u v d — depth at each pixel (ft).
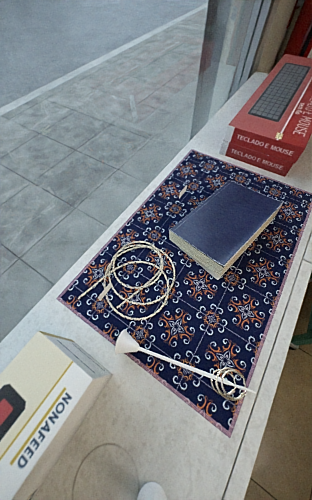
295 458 2.131
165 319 1.005
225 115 1.954
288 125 1.435
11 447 0.549
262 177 1.503
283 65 1.953
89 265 1.165
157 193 1.443
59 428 0.568
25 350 0.669
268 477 2.065
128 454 0.763
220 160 1.612
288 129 1.410
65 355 0.660
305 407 2.342
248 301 1.041
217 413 0.816
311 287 3.060
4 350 0.952
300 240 1.223
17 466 0.530
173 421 0.809
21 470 0.526
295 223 1.284
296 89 1.702
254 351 0.925
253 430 0.795
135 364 0.912
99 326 0.995
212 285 1.088
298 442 2.193
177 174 1.539
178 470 0.739
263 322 0.988
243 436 0.791
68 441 0.756
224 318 1.001
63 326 1.001
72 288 1.097
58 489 0.721
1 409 0.592
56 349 0.669
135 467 0.745
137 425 0.805
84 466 0.749
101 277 1.126
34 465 0.531
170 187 1.471
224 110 2.001
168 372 0.891
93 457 0.761
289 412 2.322
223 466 0.741
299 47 2.663
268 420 2.291
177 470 0.739
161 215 1.340
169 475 0.733
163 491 0.708
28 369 0.642
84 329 0.992
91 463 0.753
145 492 0.697
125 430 0.798
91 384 0.634
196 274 1.123
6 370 0.641
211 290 1.075
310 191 1.425
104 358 0.927
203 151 1.679
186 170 1.560
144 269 1.145
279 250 1.188
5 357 0.937
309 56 2.690
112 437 0.788
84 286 1.101
